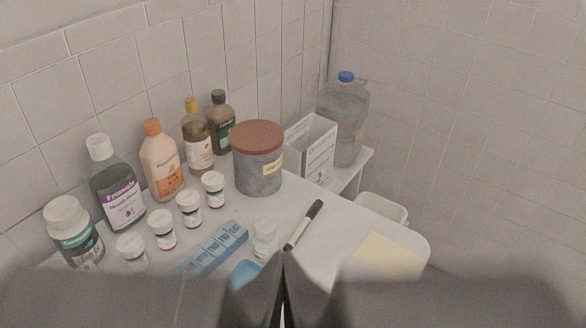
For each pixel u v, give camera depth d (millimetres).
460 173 1179
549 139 953
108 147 566
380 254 627
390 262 613
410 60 1089
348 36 1172
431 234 1384
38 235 595
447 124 1122
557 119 913
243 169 696
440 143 1169
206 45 767
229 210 705
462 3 918
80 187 636
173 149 679
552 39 829
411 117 1186
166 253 622
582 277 1079
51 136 555
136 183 638
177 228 667
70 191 621
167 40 679
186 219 648
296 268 108
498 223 1182
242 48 867
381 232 666
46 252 620
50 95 530
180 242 642
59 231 525
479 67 976
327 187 1108
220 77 843
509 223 1156
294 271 104
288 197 736
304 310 71
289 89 1120
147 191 742
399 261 615
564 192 993
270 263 114
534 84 908
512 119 990
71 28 518
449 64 1023
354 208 714
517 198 1096
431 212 1334
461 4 921
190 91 780
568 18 785
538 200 1056
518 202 1101
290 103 1158
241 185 728
